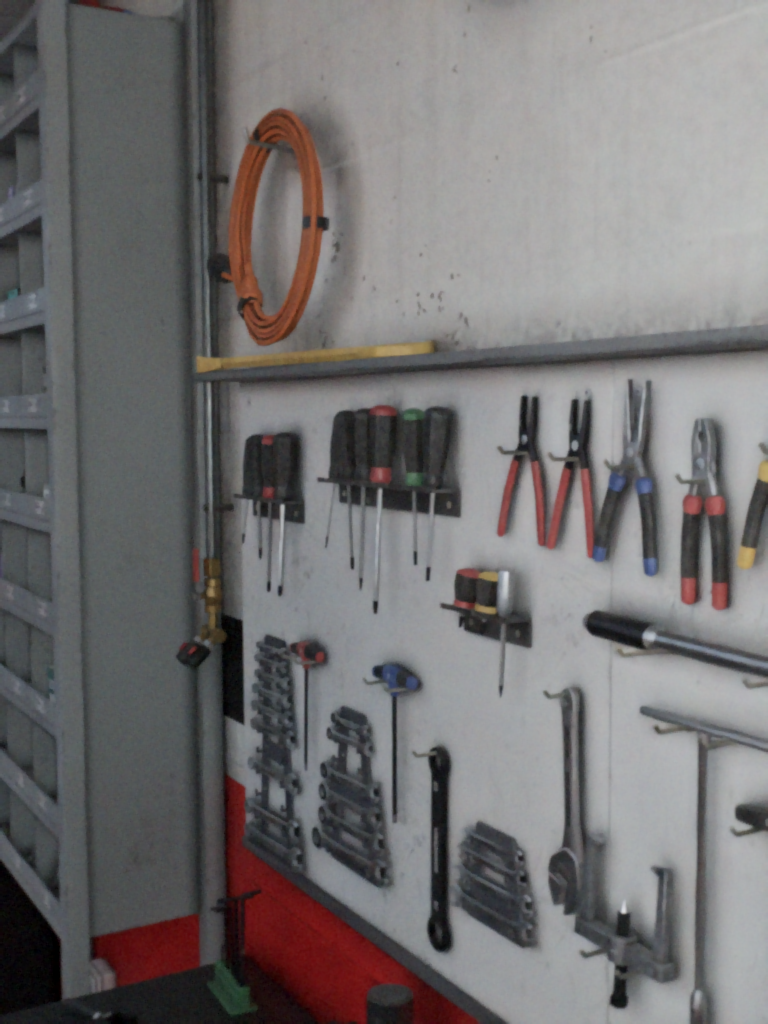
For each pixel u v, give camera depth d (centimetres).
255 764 205.7
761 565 109.6
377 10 167.4
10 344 246.2
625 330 127.1
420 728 161.7
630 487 124.2
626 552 125.1
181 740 225.7
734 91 112.8
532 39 138.3
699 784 115.4
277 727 200.7
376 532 163.9
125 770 220.6
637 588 123.9
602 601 128.7
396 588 165.5
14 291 239.3
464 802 153.3
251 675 208.9
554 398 134.2
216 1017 198.0
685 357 116.7
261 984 209.4
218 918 227.9
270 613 201.1
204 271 212.4
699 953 116.4
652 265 123.2
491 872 148.8
